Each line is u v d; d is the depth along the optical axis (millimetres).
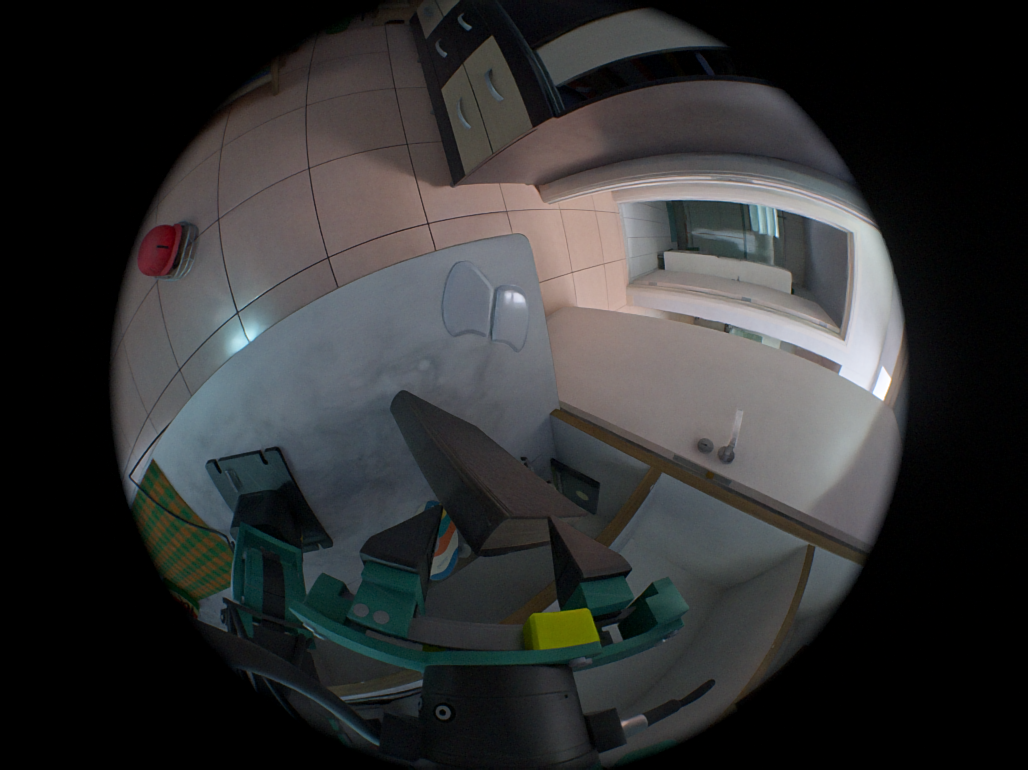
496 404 345
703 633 131
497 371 329
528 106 312
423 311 240
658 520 305
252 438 142
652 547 348
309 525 191
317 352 180
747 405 436
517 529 120
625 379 715
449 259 238
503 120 388
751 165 226
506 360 333
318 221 526
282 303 544
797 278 1514
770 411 376
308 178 411
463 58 222
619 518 230
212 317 331
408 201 710
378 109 400
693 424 485
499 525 107
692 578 259
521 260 297
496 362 323
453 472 135
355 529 246
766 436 339
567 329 1136
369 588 53
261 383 144
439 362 271
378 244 711
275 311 533
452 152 602
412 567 65
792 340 784
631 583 311
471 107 401
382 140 508
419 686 101
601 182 776
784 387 391
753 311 1009
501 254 276
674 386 612
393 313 220
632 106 212
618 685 118
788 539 88
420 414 199
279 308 541
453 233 879
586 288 1528
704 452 408
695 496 224
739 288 1279
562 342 1042
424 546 80
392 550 71
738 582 161
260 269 437
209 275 266
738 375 526
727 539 184
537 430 426
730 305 1159
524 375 364
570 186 901
